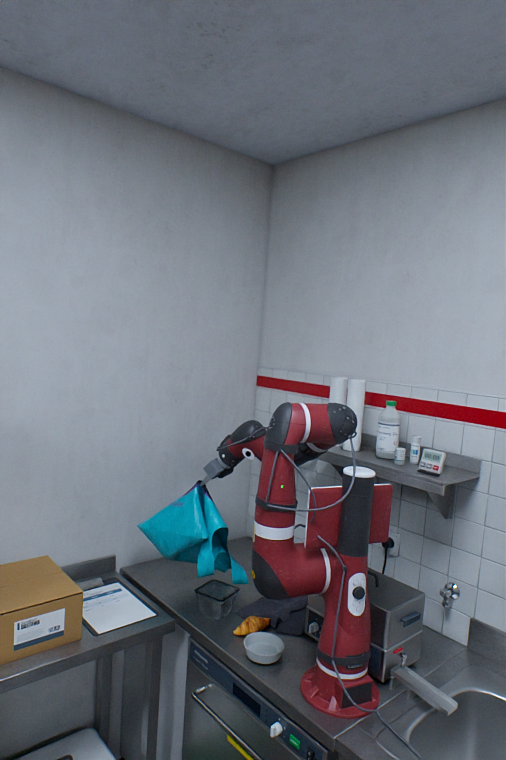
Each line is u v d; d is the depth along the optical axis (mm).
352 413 1374
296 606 1804
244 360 2358
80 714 2013
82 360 1868
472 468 1636
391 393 1874
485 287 1625
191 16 1280
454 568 1695
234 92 1669
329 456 1805
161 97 1740
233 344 2307
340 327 2058
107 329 1917
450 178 1710
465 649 1650
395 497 1864
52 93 1703
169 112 1856
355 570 1339
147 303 2012
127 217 1920
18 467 1763
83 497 1927
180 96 1723
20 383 1738
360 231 1984
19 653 1447
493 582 1599
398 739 1246
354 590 1338
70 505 1897
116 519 2025
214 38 1370
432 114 1725
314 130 1927
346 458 1749
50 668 1445
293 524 1350
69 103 1742
